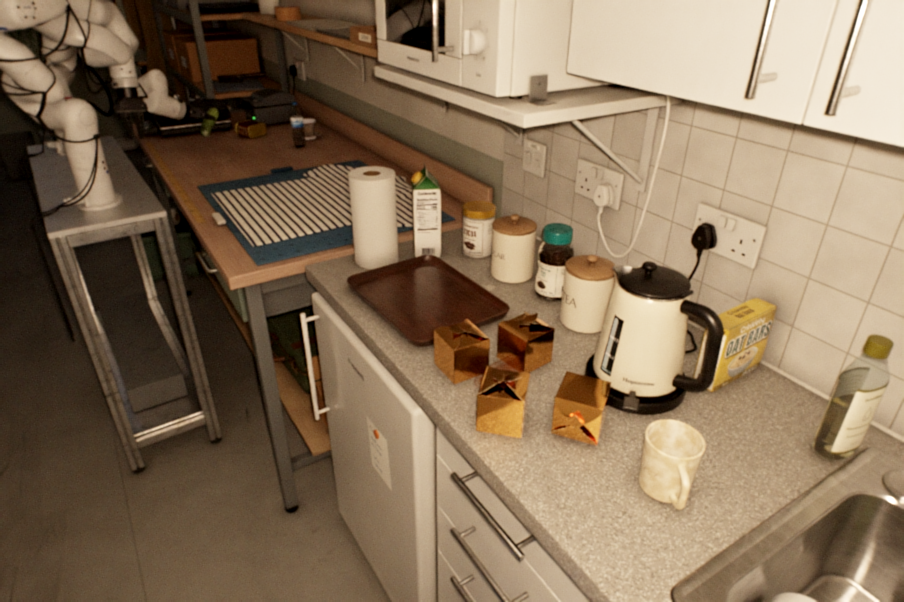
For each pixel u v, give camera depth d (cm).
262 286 157.3
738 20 70.8
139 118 196.4
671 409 103.9
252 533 189.9
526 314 116.2
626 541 80.8
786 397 107.7
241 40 333.2
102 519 194.0
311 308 235.8
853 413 88.7
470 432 99.1
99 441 225.0
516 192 170.3
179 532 190.0
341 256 162.2
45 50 212.4
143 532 189.8
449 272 147.2
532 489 88.6
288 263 154.9
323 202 190.5
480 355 110.1
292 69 297.0
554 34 102.3
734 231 113.7
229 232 171.8
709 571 76.5
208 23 405.2
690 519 84.1
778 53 67.9
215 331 291.3
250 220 177.0
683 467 81.4
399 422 120.7
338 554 183.5
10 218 412.5
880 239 93.3
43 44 211.9
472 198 188.4
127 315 255.5
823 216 99.8
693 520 83.9
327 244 164.0
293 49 297.0
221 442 225.2
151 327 247.5
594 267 122.2
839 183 96.3
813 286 104.3
